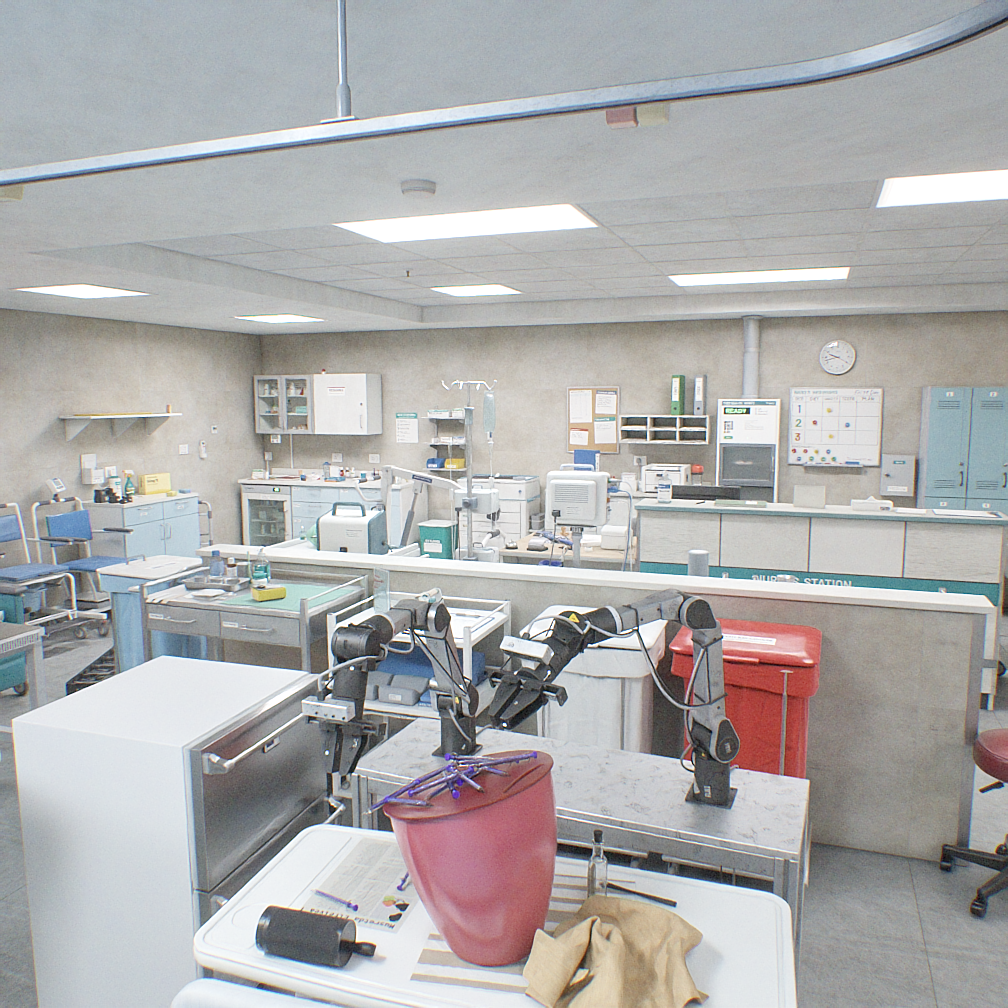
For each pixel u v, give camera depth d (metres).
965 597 3.074
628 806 1.658
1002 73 1.725
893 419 7.011
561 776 1.791
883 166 2.445
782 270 5.507
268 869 1.492
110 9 1.426
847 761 3.202
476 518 7.816
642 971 1.219
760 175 2.551
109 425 7.135
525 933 1.228
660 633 3.087
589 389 7.860
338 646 1.469
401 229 4.128
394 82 1.781
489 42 1.580
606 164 2.428
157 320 7.261
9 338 6.201
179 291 5.284
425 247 4.649
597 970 1.154
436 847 1.182
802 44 1.588
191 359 8.050
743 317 7.116
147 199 2.816
